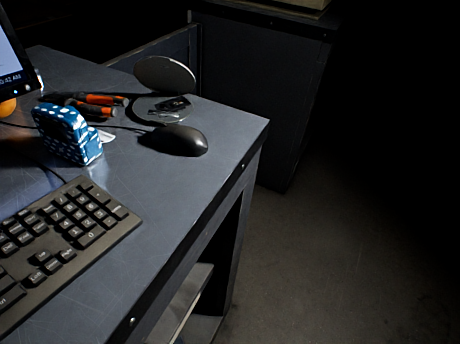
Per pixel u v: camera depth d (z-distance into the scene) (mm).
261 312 1320
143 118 593
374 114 2751
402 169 2173
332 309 1357
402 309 1385
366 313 1356
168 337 757
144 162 511
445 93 3231
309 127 2315
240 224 811
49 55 796
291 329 1277
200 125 610
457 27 5435
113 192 454
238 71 1504
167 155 530
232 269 977
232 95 1606
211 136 584
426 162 2262
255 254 1537
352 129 2524
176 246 394
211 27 1429
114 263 368
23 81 493
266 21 1295
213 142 570
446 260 1610
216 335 1234
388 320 1341
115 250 381
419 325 1336
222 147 561
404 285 1478
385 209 1857
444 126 2694
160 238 400
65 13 3384
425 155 2329
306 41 1275
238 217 761
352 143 2368
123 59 1063
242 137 591
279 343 1231
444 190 2038
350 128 2533
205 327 1165
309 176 2028
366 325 1316
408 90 3209
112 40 3559
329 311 1349
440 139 2523
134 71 614
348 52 3446
